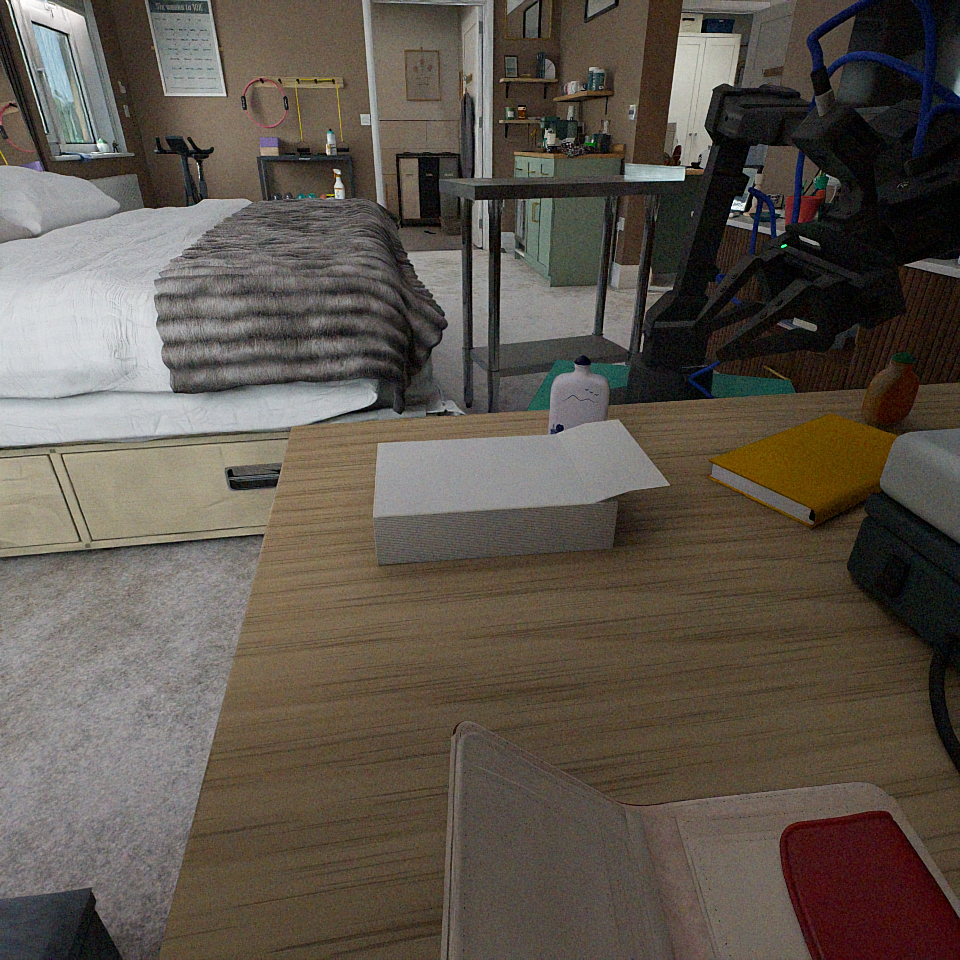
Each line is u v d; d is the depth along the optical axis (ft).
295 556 1.292
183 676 4.219
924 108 1.460
